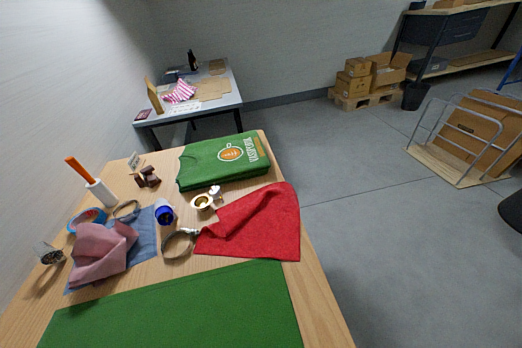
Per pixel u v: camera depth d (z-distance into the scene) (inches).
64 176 27.59
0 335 17.46
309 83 116.64
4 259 19.78
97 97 38.01
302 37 100.82
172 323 16.24
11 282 19.94
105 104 39.87
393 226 54.50
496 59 110.93
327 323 15.18
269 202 24.63
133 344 15.58
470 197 58.55
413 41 102.05
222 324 15.77
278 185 26.60
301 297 16.66
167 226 23.84
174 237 22.57
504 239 49.03
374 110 103.68
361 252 50.31
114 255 19.78
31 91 26.07
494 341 36.47
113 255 19.72
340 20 99.41
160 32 89.13
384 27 105.43
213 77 69.57
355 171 72.04
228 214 23.66
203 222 23.66
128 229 23.00
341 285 45.33
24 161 23.31
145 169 29.70
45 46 29.77
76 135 31.13
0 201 20.44
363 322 40.05
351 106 104.42
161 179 30.69
